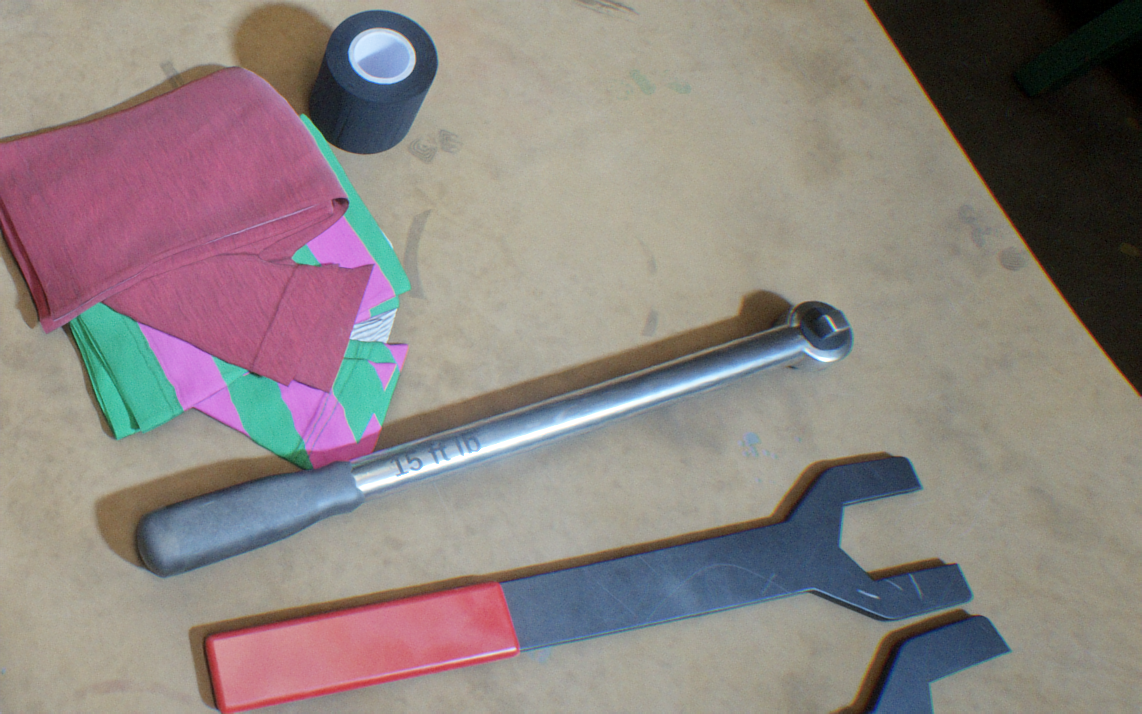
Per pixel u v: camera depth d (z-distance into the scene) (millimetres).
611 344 532
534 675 470
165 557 463
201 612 479
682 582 479
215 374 501
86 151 549
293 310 509
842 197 567
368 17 547
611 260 550
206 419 514
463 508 499
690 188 568
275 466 505
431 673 465
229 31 603
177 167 534
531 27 607
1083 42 1521
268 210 519
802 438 515
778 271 549
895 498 503
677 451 511
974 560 492
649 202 564
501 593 476
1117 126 1601
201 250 518
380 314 524
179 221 520
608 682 470
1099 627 482
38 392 518
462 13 610
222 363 503
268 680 459
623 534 495
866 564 491
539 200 563
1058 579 490
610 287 544
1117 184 1562
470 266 548
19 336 529
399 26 545
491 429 491
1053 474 509
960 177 573
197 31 603
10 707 462
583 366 527
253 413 508
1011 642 478
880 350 533
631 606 475
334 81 534
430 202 562
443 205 561
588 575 480
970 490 505
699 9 614
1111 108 1614
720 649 476
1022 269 552
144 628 476
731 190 568
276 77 591
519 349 530
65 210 528
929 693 462
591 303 541
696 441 513
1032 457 512
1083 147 1586
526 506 500
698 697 467
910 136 583
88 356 519
